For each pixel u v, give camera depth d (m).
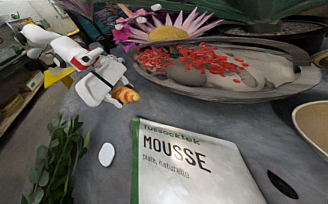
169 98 0.363
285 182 0.172
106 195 0.234
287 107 0.242
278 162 0.190
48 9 3.247
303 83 0.196
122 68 0.355
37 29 0.559
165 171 0.205
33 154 0.874
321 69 0.276
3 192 0.726
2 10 2.421
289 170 0.181
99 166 0.281
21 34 0.642
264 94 0.207
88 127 0.385
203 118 0.283
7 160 0.918
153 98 0.385
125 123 0.348
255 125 0.238
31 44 0.834
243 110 0.266
